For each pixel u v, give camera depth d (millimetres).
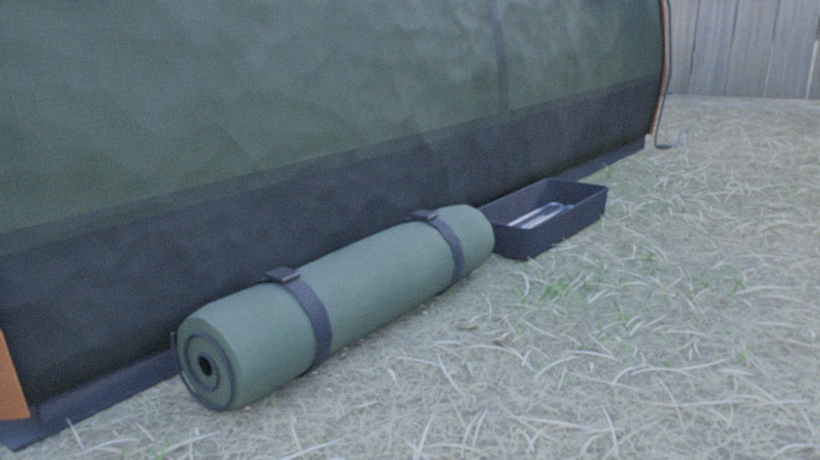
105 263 651
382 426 664
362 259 803
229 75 735
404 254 844
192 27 699
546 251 1113
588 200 1223
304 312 702
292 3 809
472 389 724
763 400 670
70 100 602
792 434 635
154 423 680
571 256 1116
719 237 1187
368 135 925
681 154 1864
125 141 645
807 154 1755
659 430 647
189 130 700
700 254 1109
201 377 677
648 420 662
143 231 676
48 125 588
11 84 563
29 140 577
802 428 644
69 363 651
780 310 888
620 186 1547
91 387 689
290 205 833
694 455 612
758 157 1803
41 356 626
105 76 626
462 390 723
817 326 845
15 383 603
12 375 599
